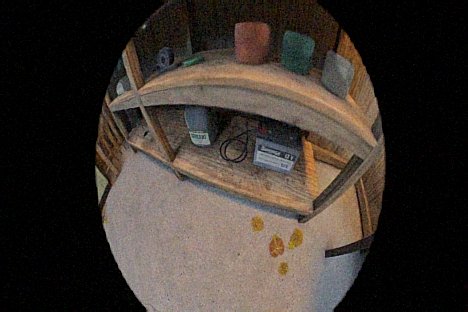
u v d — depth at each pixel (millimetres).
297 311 278
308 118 172
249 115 751
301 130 679
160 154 557
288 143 374
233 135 623
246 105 202
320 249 425
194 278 379
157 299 272
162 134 418
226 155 549
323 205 339
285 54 204
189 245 461
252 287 372
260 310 309
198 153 556
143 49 482
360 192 506
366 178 475
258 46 184
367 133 117
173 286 337
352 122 128
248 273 407
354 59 235
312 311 256
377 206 308
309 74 241
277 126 420
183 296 321
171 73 244
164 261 395
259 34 167
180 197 593
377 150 114
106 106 512
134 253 364
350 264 320
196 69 218
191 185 637
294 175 490
